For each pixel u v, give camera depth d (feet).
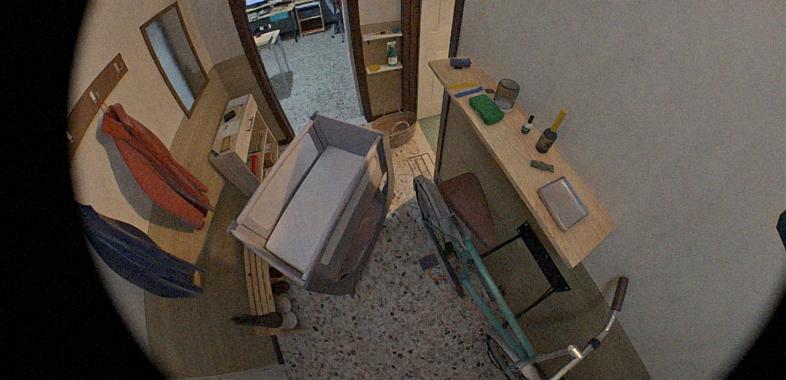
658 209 1.122
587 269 1.845
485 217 2.056
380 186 6.398
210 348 0.991
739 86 0.507
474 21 2.827
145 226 1.025
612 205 1.539
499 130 2.177
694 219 0.830
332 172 4.535
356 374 2.717
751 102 0.443
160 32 1.719
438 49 6.691
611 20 1.228
